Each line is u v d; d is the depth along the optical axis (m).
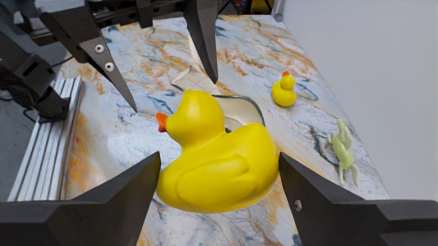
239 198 0.099
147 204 0.104
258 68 0.606
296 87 0.578
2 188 1.010
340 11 0.478
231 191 0.098
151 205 0.371
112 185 0.081
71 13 0.105
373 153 0.457
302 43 0.685
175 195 0.108
